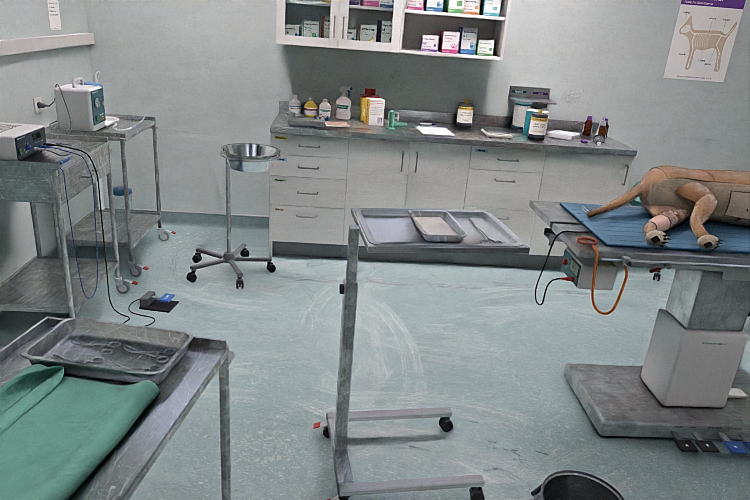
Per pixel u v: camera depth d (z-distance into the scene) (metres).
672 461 2.483
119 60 4.209
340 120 4.240
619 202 2.535
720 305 2.524
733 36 4.359
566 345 3.329
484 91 4.413
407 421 2.598
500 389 2.879
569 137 4.174
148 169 4.496
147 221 4.084
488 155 3.992
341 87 4.237
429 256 4.304
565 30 4.287
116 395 1.202
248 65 4.265
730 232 2.462
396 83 4.361
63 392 1.204
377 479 2.261
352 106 4.386
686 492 2.319
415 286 3.911
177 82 4.282
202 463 2.270
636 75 4.426
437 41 4.066
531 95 4.426
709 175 2.534
